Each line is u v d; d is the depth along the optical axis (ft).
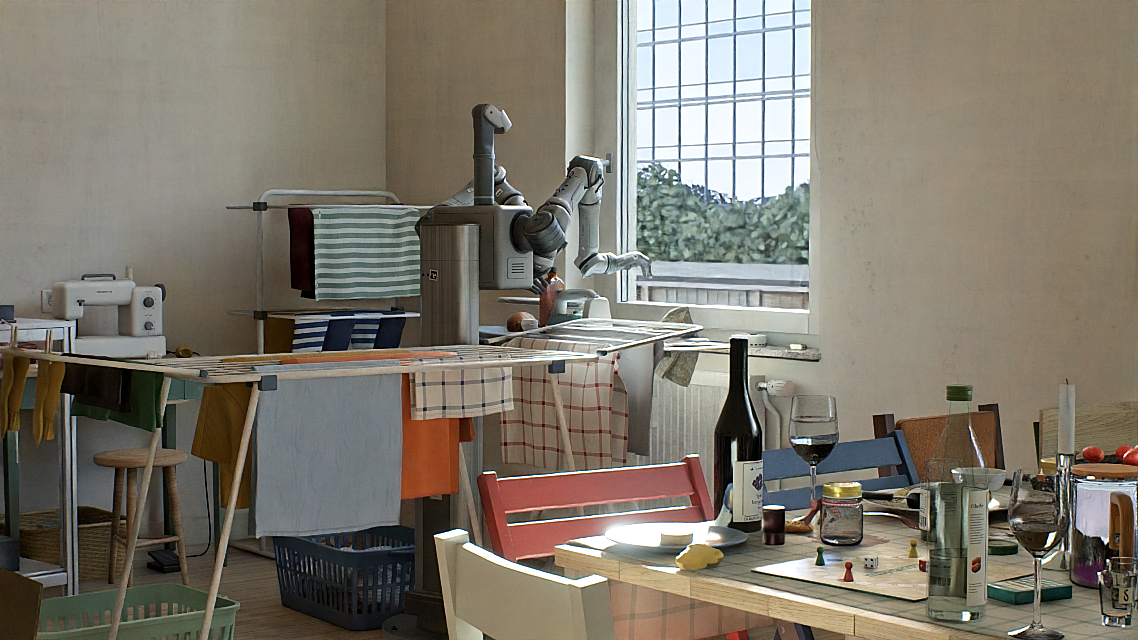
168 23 22.487
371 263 21.901
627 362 15.818
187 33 22.651
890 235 17.478
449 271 17.049
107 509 22.239
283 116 23.534
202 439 14.302
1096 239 15.617
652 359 15.529
